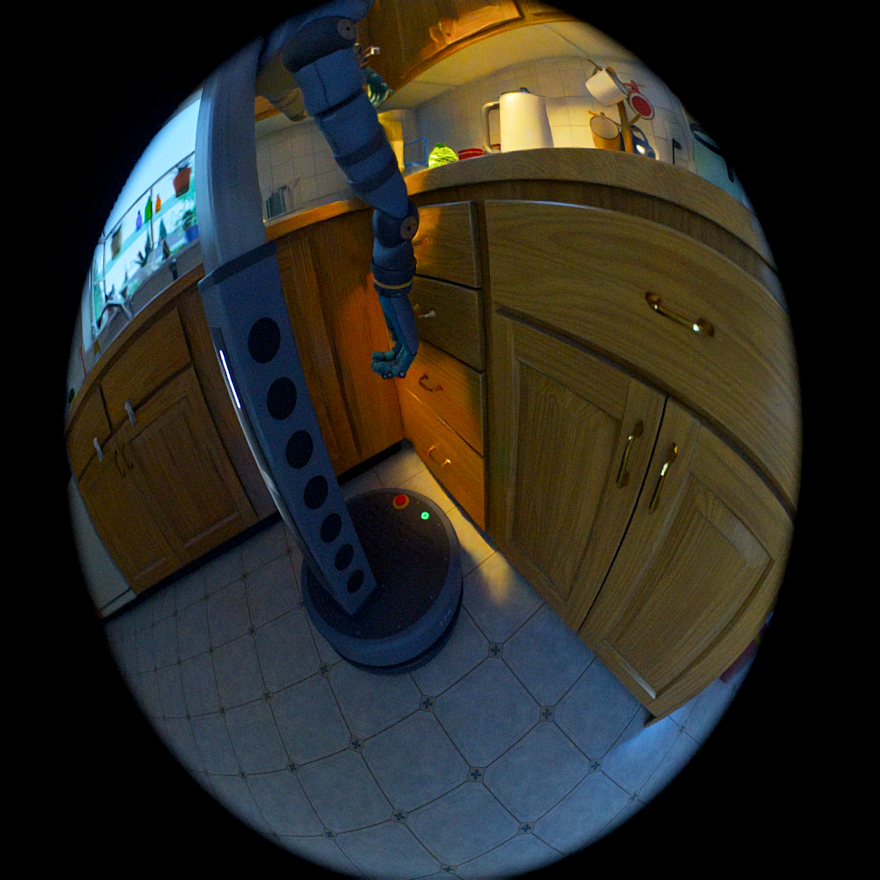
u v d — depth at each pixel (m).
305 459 0.443
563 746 0.485
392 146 0.654
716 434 0.228
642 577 0.392
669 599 0.335
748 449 0.188
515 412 0.579
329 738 0.567
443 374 0.773
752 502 0.175
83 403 0.372
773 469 0.134
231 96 0.158
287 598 0.906
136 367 0.547
